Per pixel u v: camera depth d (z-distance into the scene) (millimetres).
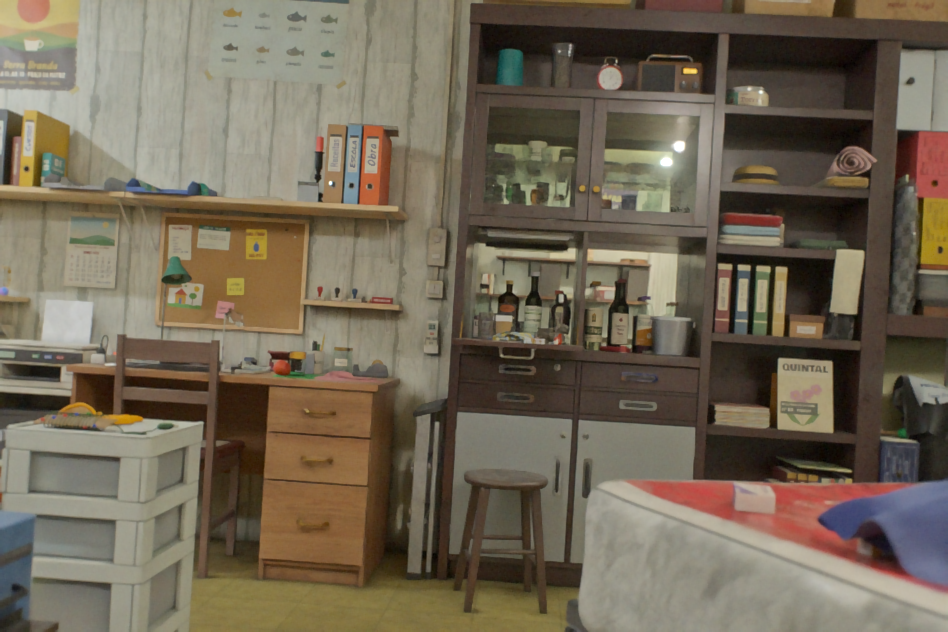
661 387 3622
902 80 3665
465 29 4081
